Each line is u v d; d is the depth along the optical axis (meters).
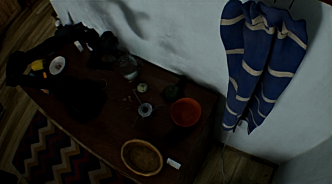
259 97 0.813
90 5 0.875
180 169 0.821
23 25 2.190
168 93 0.933
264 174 1.622
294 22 0.413
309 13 0.503
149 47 0.948
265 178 1.606
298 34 0.437
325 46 0.559
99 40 0.697
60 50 1.048
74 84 0.810
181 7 0.667
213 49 0.774
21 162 1.364
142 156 0.823
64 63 0.992
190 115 0.933
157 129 0.896
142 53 1.023
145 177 0.788
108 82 0.982
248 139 1.377
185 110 0.941
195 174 1.480
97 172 1.489
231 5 0.446
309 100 0.780
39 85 0.657
